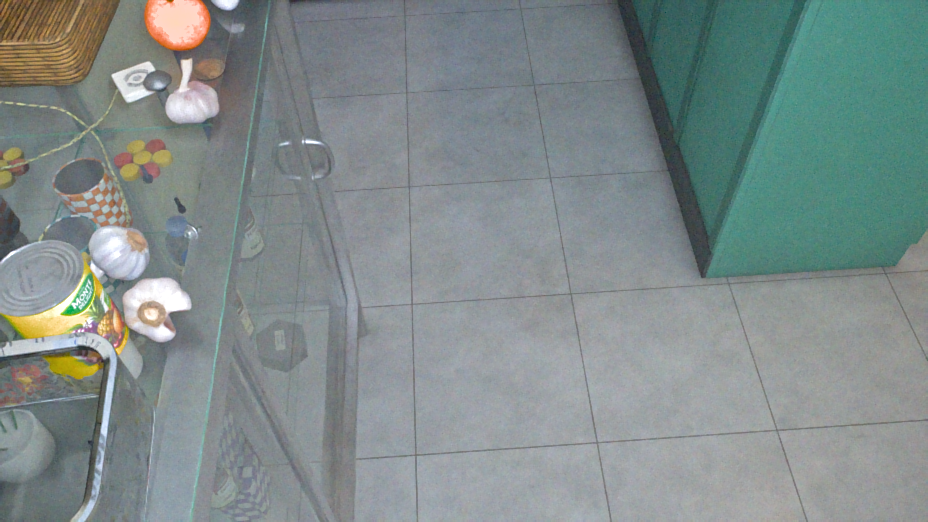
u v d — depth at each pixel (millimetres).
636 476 1650
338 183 2187
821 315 1881
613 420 1729
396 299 1942
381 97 2402
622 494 1627
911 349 1818
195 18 923
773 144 1585
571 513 1606
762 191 1700
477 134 2292
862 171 1668
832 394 1754
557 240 2043
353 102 2391
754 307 1900
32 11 1006
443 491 1641
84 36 918
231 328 763
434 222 2091
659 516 1597
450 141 2277
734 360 1813
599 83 2416
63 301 614
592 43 2536
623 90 2393
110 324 675
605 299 1926
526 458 1680
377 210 2122
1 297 616
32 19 998
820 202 1743
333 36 2593
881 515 1587
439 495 1636
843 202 1748
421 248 2038
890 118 1546
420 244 2046
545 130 2295
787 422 1715
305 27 2627
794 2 1356
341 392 1599
